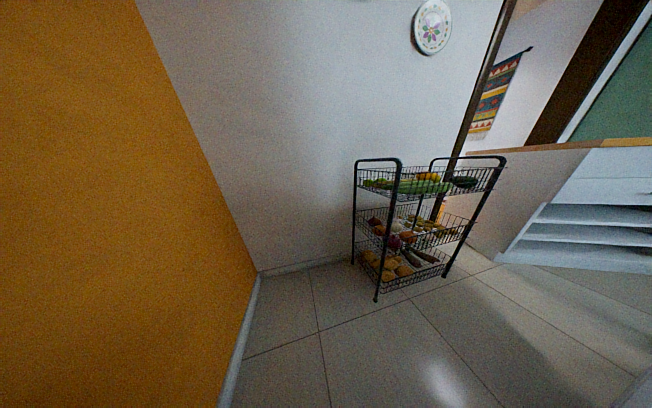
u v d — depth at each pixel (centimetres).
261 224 63.6
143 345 22.1
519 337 48.9
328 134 55.3
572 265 77.6
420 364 43.1
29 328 13.7
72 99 19.2
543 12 104.0
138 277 23.0
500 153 82.3
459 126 72.3
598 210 76.6
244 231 62.7
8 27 15.4
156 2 32.1
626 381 38.8
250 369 43.0
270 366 43.6
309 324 54.6
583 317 54.4
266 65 41.8
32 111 15.9
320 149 56.9
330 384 39.7
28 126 15.5
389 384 39.4
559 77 102.4
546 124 102.5
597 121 95.6
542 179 63.5
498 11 54.0
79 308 16.7
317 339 49.9
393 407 35.7
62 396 14.7
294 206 64.6
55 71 18.1
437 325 53.1
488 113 140.1
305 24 40.5
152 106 31.0
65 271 16.2
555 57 102.5
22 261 13.9
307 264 82.0
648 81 80.6
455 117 69.2
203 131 44.1
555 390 37.6
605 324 52.0
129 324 20.9
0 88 14.3
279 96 45.8
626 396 27.3
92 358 17.0
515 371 41.1
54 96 17.7
